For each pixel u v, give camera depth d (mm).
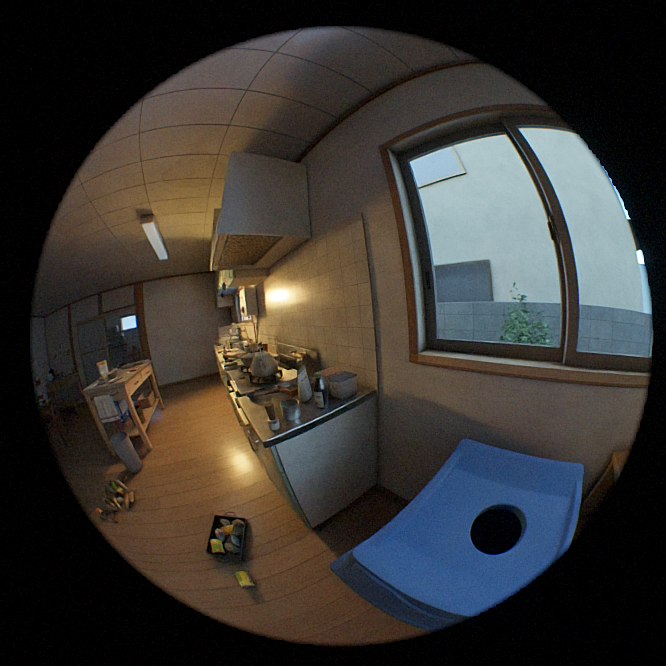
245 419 1002
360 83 340
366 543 199
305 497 661
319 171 927
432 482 322
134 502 401
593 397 174
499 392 470
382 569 132
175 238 1699
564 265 258
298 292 1324
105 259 1040
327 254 1007
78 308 1203
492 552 216
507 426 441
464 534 167
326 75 271
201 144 556
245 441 1643
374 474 984
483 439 514
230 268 1460
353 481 862
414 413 758
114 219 626
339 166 797
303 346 1401
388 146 546
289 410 680
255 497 957
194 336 3584
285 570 411
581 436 184
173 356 3244
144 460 940
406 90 313
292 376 1246
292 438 623
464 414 577
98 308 1733
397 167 605
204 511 701
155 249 1566
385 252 734
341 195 842
